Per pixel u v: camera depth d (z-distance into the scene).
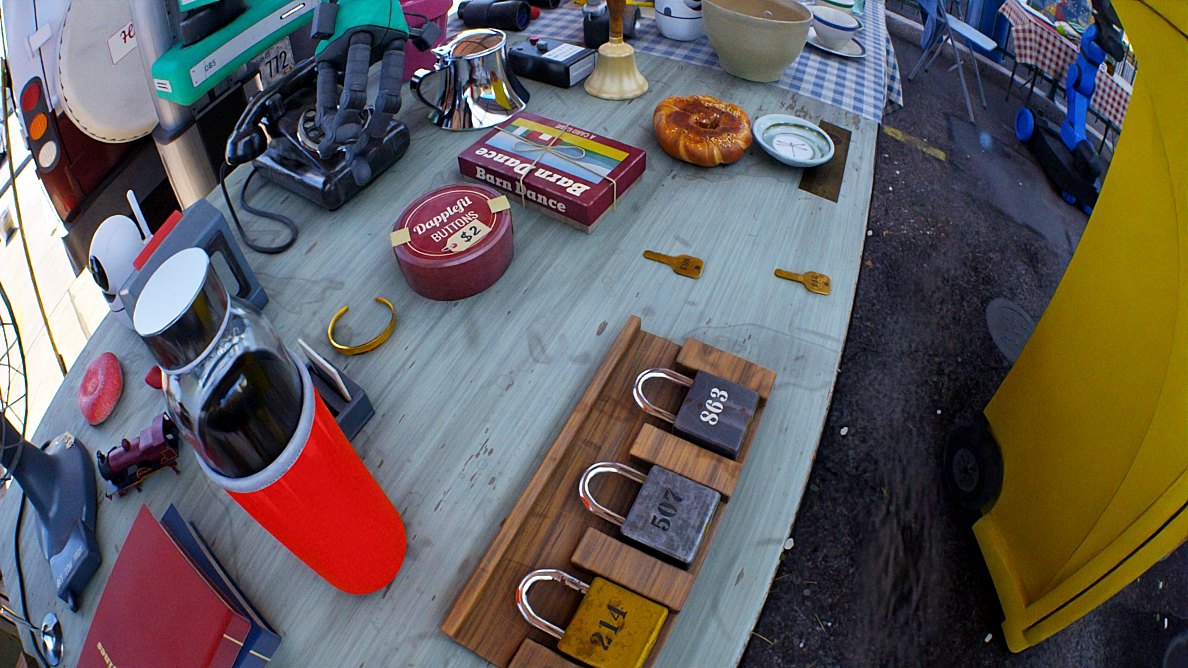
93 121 0.848
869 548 1.047
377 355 0.424
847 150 0.601
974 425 1.014
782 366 0.412
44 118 0.753
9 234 2.293
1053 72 1.876
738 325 0.437
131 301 0.333
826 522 1.096
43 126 0.762
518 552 0.321
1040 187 1.975
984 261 1.606
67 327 1.504
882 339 1.399
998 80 2.747
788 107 0.660
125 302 0.358
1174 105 0.302
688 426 0.353
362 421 0.379
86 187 1.053
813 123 0.638
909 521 1.074
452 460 0.369
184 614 0.224
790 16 0.696
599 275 0.472
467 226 0.453
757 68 0.675
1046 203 1.890
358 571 0.274
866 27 0.927
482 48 0.578
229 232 0.401
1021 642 0.763
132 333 0.445
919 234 1.677
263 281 0.482
